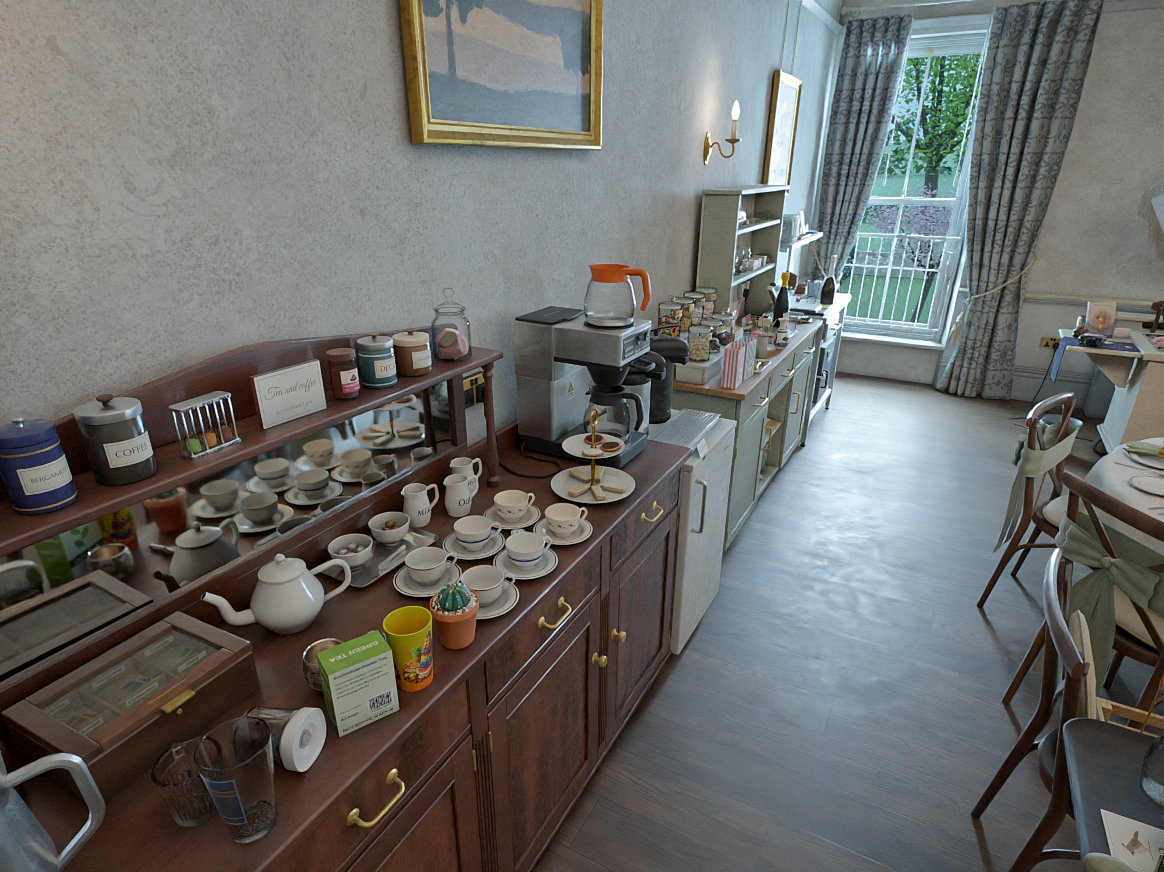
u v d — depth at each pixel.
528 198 2.059
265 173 1.291
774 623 2.791
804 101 4.735
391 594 1.413
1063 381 5.272
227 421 1.251
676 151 2.967
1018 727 2.289
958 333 5.400
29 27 0.945
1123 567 1.867
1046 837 1.497
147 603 1.193
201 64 1.152
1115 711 1.662
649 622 2.204
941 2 4.757
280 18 1.258
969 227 5.118
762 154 4.108
